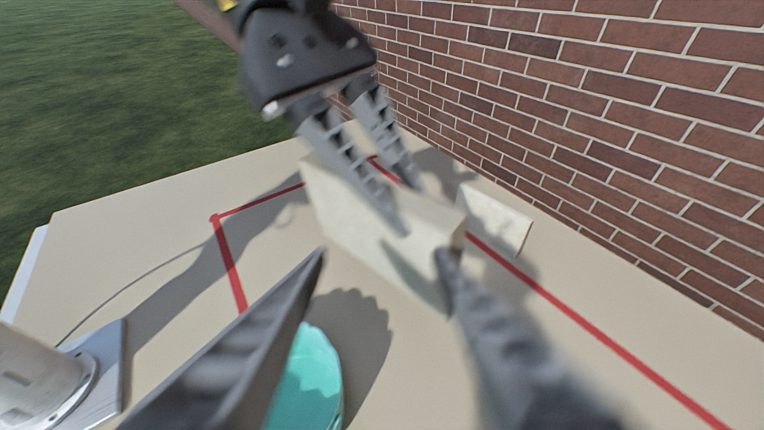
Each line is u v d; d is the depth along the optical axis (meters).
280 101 0.165
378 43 1.723
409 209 0.196
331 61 0.182
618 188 0.946
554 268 0.600
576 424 0.057
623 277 0.577
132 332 0.532
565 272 0.591
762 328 0.785
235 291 0.590
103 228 0.754
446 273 0.127
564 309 0.530
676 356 0.462
